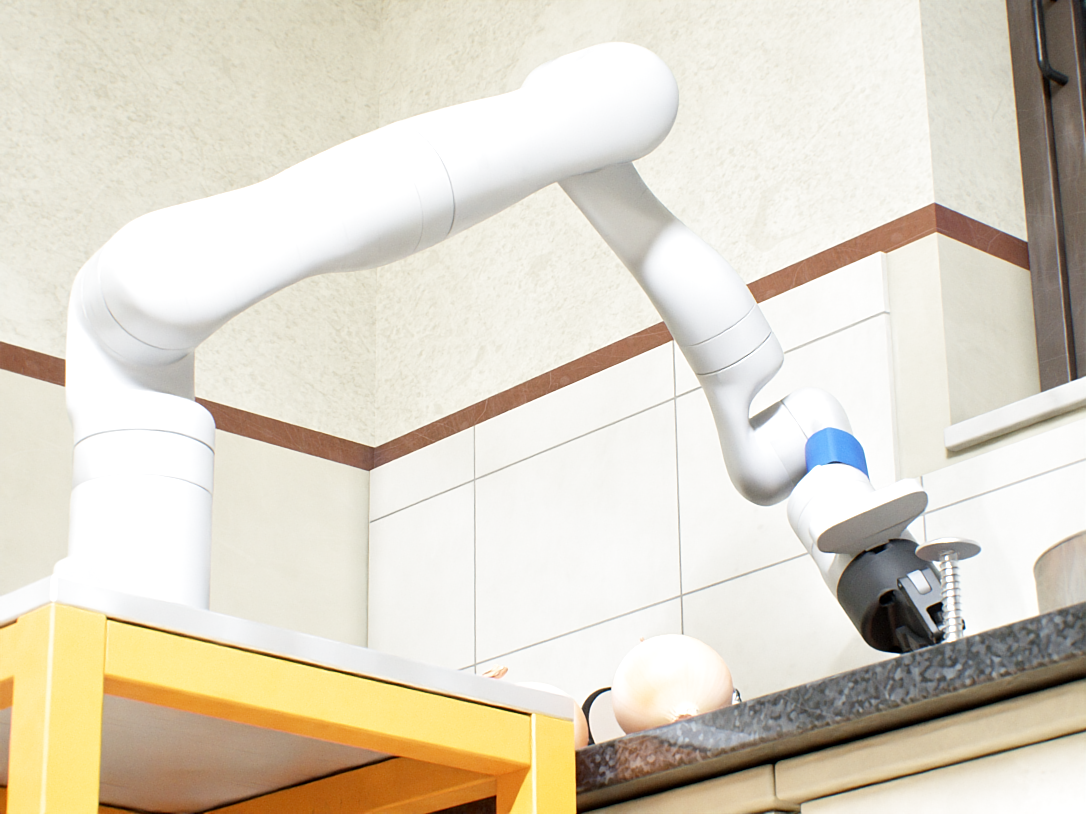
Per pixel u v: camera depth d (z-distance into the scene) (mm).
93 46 2870
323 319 2979
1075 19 2528
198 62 2964
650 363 2644
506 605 2723
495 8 3001
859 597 1977
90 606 1444
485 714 1622
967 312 2399
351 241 1837
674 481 2576
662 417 2611
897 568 1971
